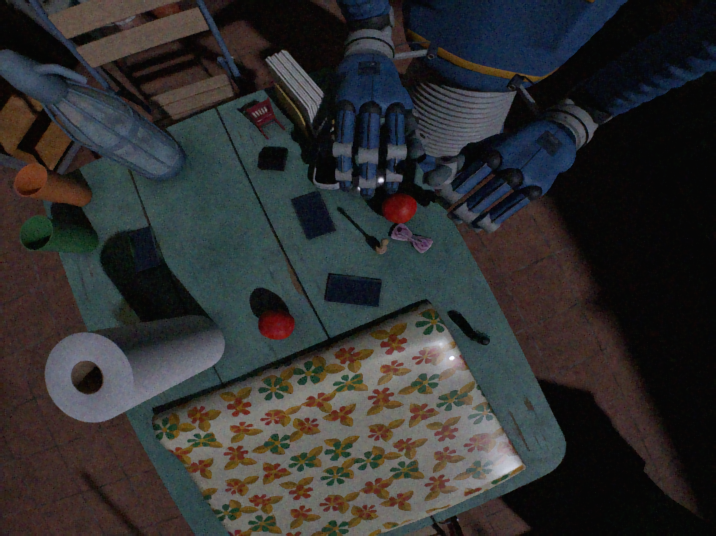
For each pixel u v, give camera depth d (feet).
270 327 1.504
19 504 3.763
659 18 3.879
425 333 1.639
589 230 4.278
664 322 4.156
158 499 3.825
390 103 1.272
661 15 3.496
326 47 4.532
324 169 1.734
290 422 1.647
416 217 1.788
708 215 4.042
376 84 1.295
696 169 3.736
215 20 4.581
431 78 2.529
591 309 4.164
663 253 4.262
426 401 1.673
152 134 1.461
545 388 4.050
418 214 1.790
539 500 3.884
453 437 1.651
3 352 3.998
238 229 1.767
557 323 4.141
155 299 1.722
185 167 1.802
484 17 1.732
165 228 1.764
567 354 4.098
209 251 1.753
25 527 3.727
